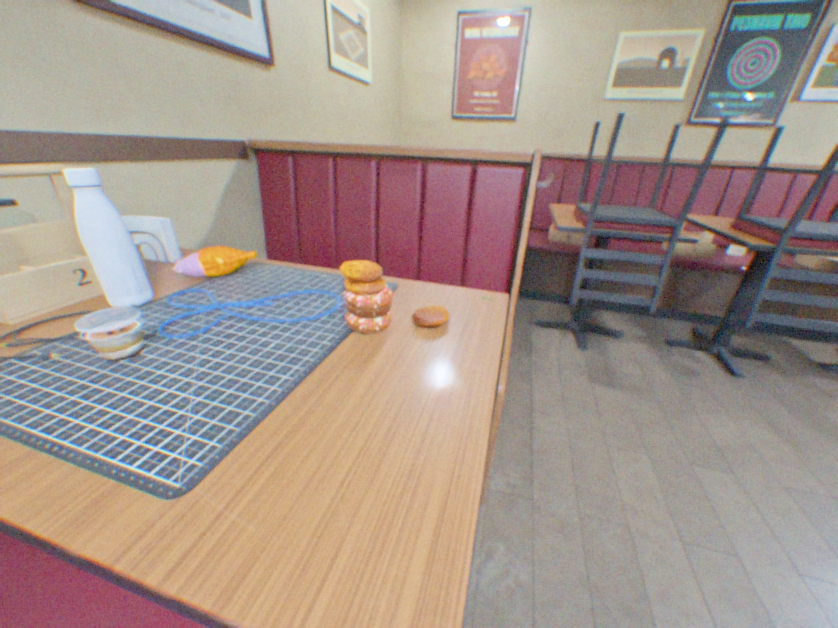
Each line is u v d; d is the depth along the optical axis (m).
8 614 0.442
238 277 0.820
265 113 1.365
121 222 0.614
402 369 0.515
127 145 0.908
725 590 0.900
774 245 1.400
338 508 0.315
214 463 0.349
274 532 0.293
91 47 0.810
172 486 0.324
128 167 0.925
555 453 1.288
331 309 0.672
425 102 2.657
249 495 0.323
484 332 0.630
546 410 1.501
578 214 1.719
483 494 1.065
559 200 2.609
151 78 0.946
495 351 0.572
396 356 0.546
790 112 2.115
